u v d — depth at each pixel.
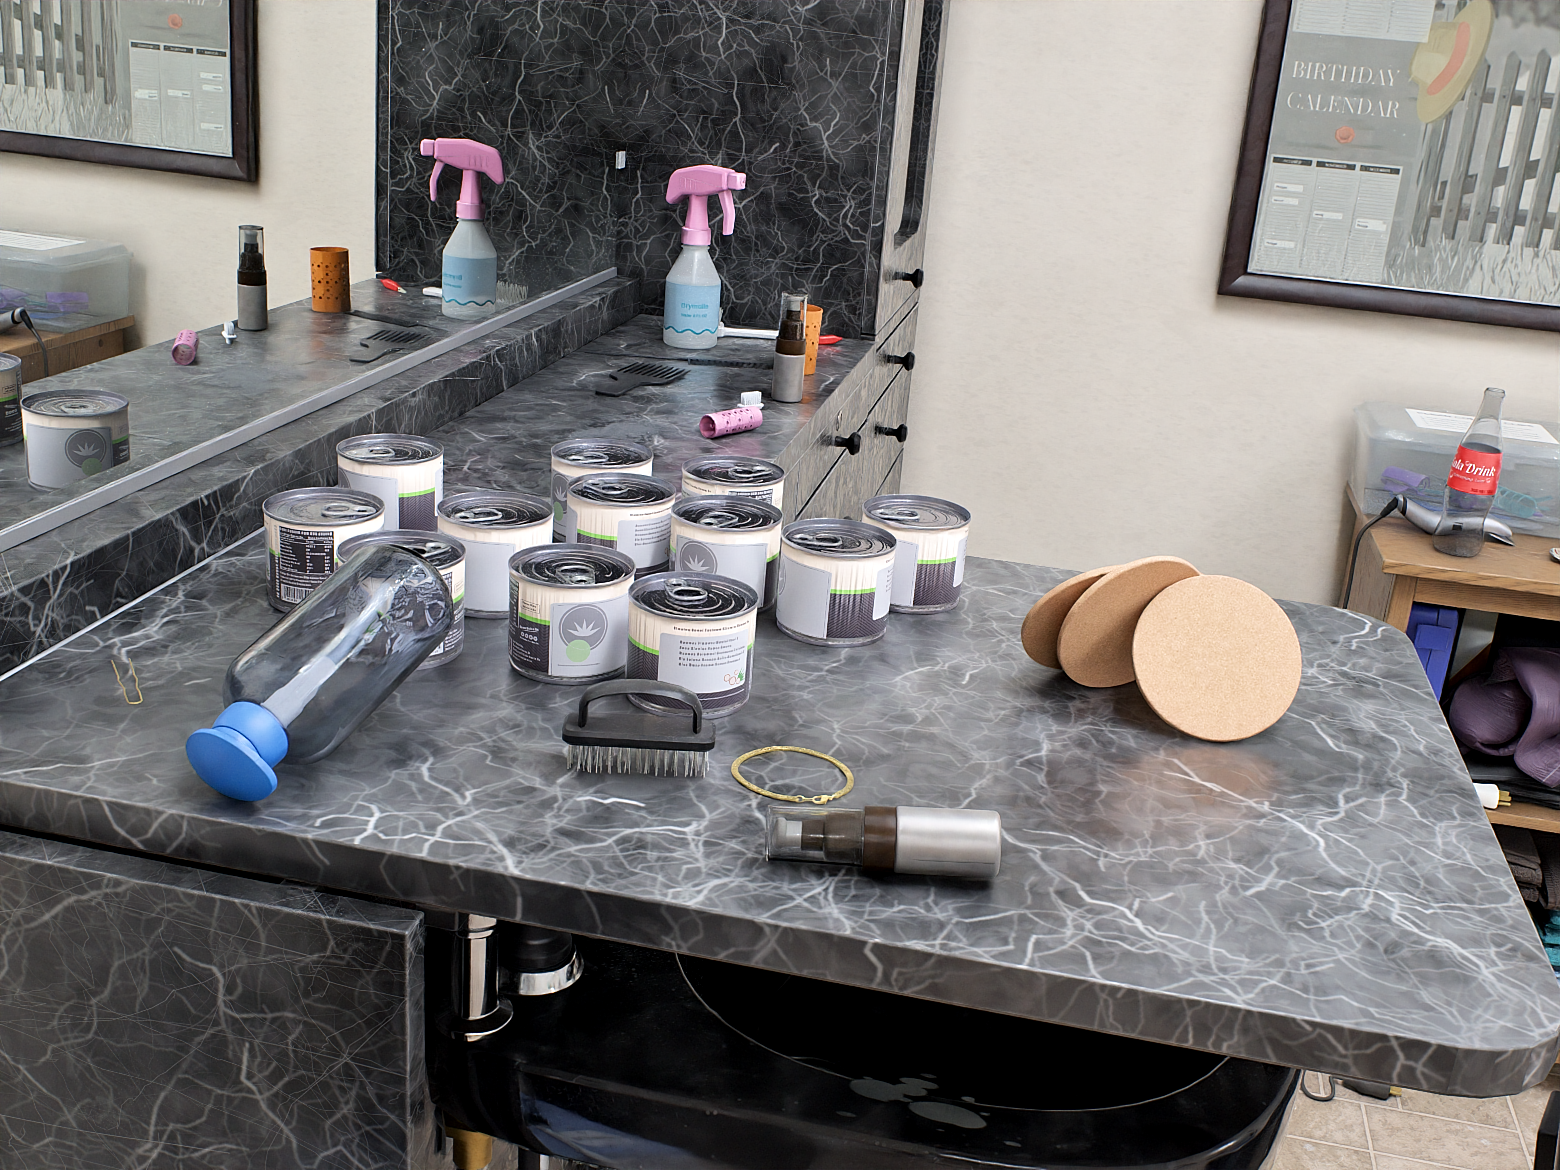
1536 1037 0.676
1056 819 0.830
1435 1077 0.673
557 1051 0.828
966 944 0.712
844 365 1.832
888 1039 1.147
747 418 1.506
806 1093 0.811
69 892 0.770
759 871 0.758
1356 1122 2.113
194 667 0.925
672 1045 0.840
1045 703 0.970
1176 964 0.709
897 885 0.755
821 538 1.048
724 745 0.882
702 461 1.195
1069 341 2.365
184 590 1.035
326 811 0.780
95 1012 0.791
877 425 2.117
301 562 0.996
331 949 0.747
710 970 1.077
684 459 1.414
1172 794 0.867
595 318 1.856
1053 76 2.252
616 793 0.820
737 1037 0.851
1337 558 2.384
